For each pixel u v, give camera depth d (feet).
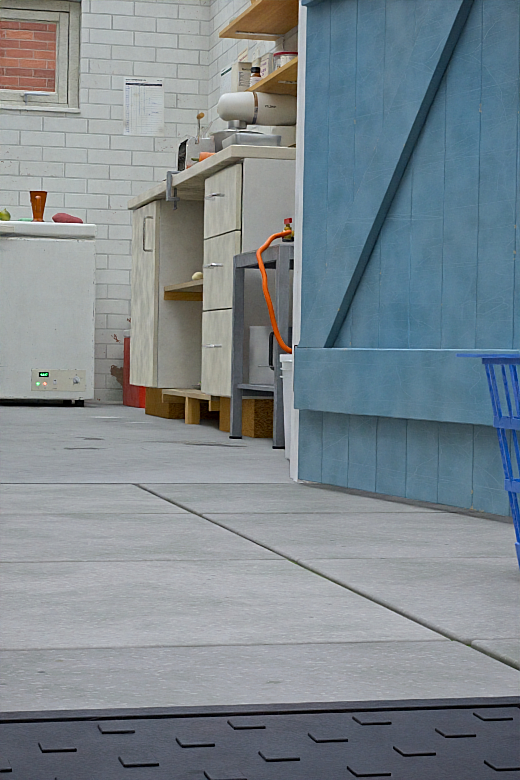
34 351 25.248
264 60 22.314
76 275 25.368
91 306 25.432
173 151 27.863
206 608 5.510
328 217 10.518
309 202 10.776
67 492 9.961
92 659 4.547
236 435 16.740
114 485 10.558
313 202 10.721
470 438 8.912
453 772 3.338
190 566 6.597
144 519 8.435
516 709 3.954
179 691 4.137
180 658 4.587
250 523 8.343
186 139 19.857
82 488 10.277
